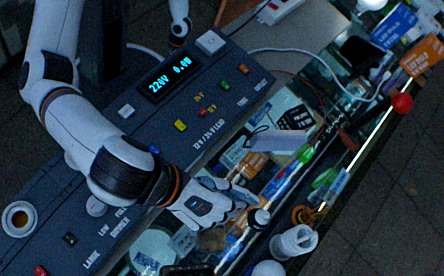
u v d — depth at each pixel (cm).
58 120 41.3
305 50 78.7
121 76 133.9
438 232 219.0
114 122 56.7
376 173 205.3
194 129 61.3
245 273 65.6
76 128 39.1
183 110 60.9
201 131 61.7
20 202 50.6
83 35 102.2
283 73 75.7
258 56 74.0
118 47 121.7
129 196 38.1
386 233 202.7
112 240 55.0
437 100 237.3
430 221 217.3
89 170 39.4
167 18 171.1
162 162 40.5
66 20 47.8
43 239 51.4
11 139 140.4
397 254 204.1
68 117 40.5
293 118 70.5
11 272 49.3
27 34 131.3
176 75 60.5
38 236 51.2
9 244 49.6
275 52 75.7
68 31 49.0
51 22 46.3
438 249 217.4
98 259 54.0
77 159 39.6
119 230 55.5
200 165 66.9
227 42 65.5
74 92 44.6
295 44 78.0
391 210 206.1
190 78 62.0
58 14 46.4
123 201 37.9
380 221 202.1
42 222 51.7
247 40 73.6
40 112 45.1
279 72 75.3
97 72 118.5
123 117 56.7
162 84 59.5
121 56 122.7
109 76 131.1
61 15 46.8
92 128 38.4
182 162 60.0
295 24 78.9
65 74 49.1
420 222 213.9
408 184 213.8
